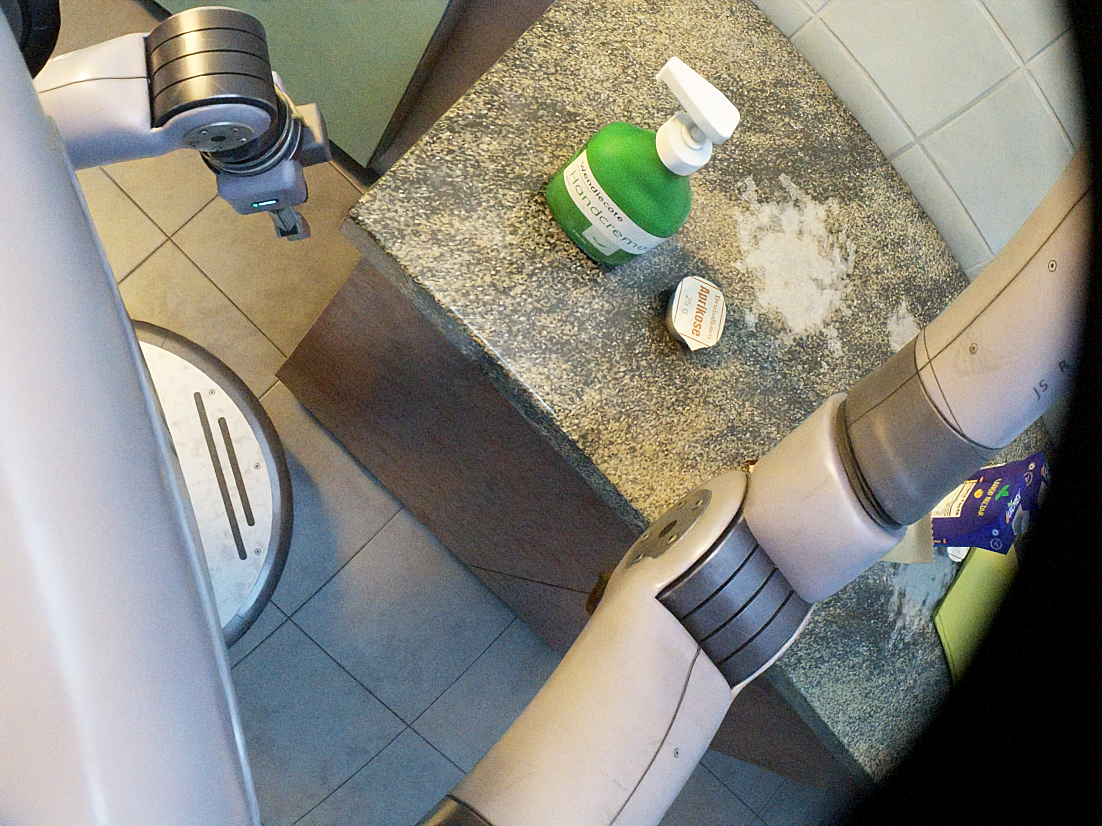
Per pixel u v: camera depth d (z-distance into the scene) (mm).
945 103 426
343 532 1226
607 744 207
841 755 363
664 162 377
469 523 901
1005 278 170
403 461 943
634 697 223
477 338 468
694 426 446
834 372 454
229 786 98
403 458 931
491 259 483
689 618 259
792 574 243
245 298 1353
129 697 92
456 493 849
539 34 537
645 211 407
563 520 620
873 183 504
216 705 105
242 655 1159
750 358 460
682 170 371
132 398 122
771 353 460
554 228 490
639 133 406
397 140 1286
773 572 250
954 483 185
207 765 96
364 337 717
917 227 491
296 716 1121
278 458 1023
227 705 117
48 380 107
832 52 514
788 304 472
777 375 455
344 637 1167
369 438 1001
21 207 117
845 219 493
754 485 267
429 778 1074
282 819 1054
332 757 1094
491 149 508
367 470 1259
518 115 516
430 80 1089
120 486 108
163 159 1432
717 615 252
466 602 1181
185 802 89
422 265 482
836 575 223
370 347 723
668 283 478
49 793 84
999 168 397
